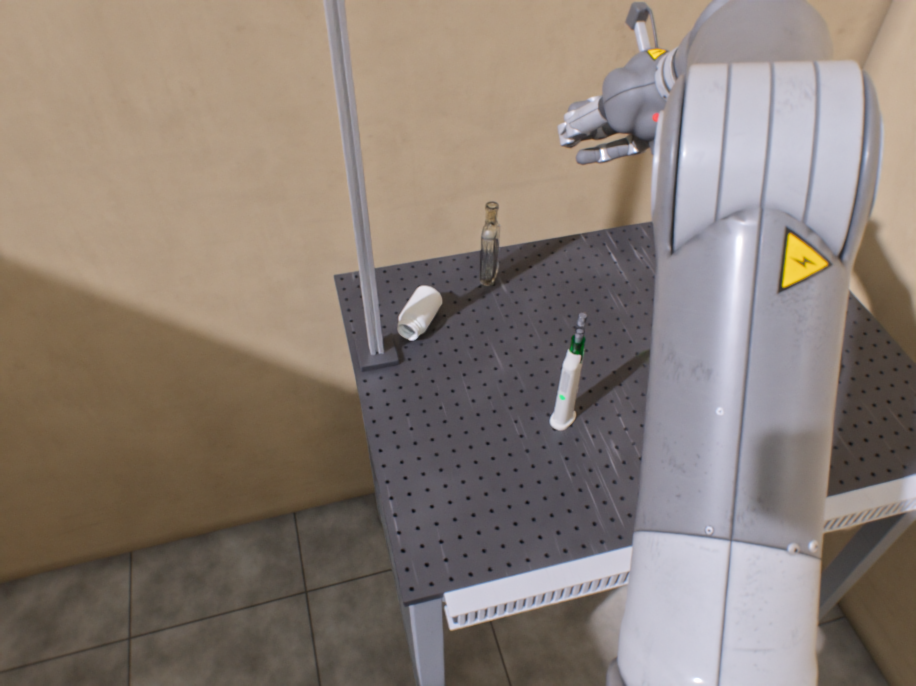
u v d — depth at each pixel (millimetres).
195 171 1117
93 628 1681
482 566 920
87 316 1257
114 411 1441
